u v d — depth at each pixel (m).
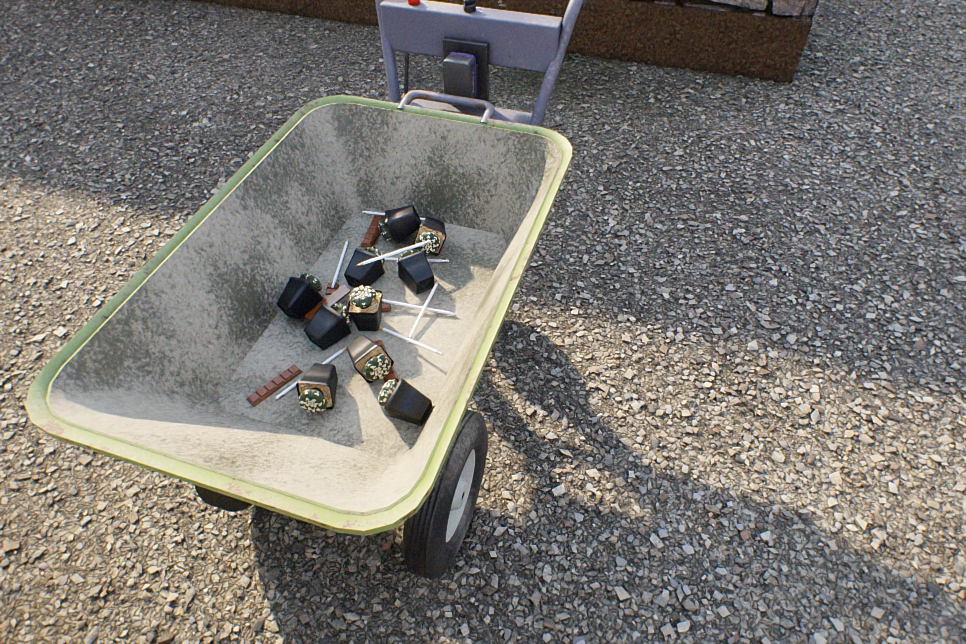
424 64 3.279
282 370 1.415
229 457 1.050
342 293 1.536
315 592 1.544
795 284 2.204
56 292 2.225
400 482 1.043
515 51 1.663
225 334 1.402
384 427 1.314
